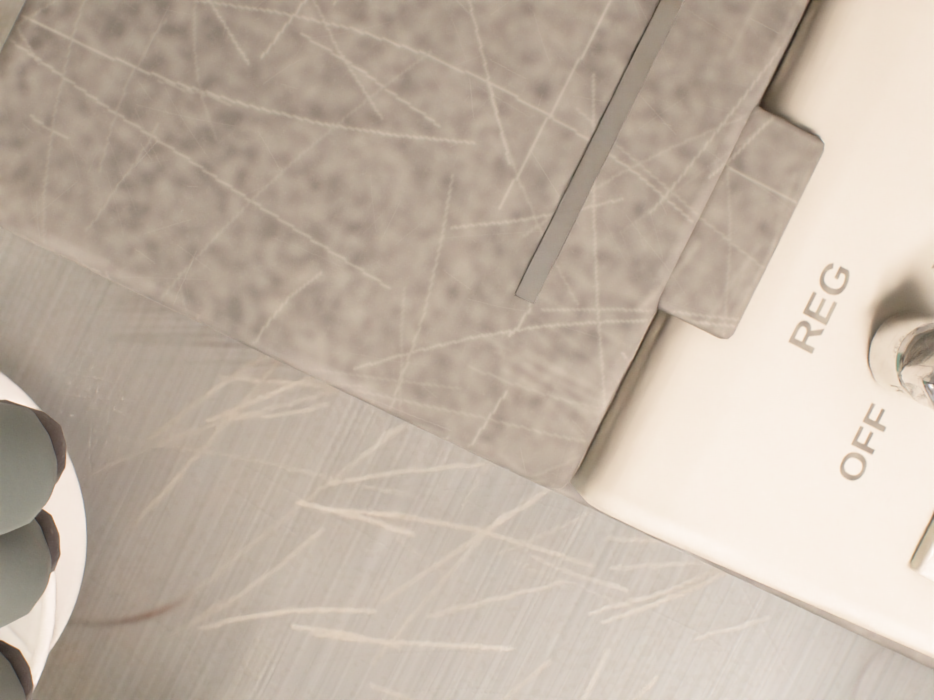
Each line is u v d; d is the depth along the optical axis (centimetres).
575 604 58.6
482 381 38.2
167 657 58.0
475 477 58.1
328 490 57.8
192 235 37.6
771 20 38.0
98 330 57.0
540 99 37.8
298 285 37.8
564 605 58.6
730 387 39.1
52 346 56.9
